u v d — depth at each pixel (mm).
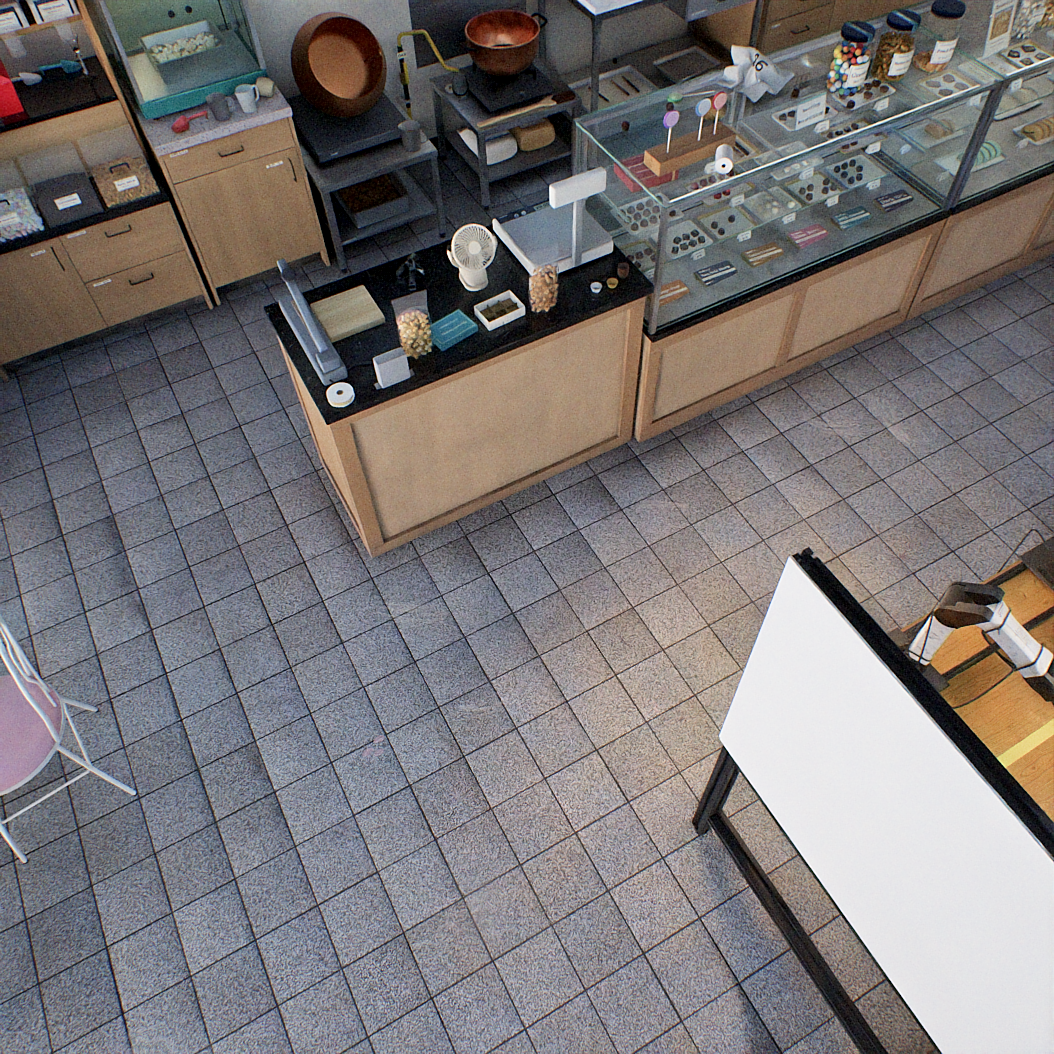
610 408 3607
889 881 1756
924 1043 2527
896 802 1601
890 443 3788
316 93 3957
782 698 1843
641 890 2778
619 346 3341
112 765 3044
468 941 2703
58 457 3838
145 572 3490
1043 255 4428
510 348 2974
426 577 3451
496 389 3168
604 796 2949
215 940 2719
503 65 4325
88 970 2679
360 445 3027
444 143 4956
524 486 3672
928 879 1614
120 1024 2595
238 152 3830
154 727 3120
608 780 2979
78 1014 2612
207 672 3238
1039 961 1407
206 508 3664
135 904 2784
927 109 3155
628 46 5200
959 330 4171
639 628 3305
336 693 3180
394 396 2865
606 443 3745
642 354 3438
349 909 2763
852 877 1904
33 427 3940
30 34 3710
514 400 3263
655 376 3514
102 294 4020
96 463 3814
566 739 3064
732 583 3408
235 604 3399
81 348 4222
